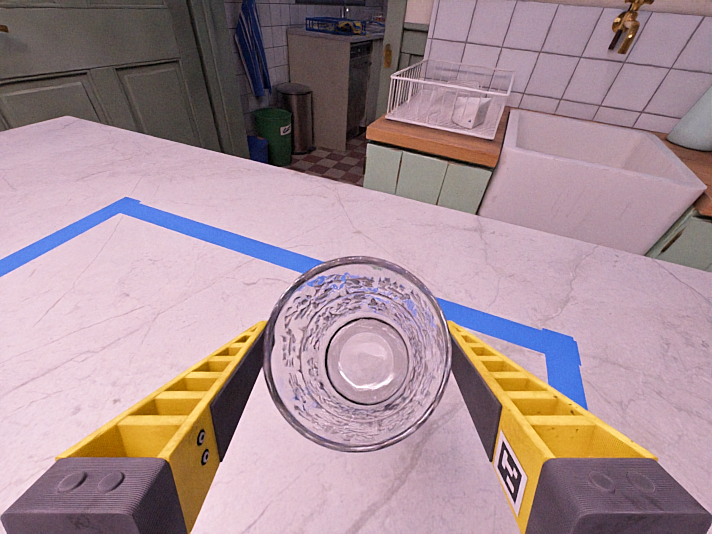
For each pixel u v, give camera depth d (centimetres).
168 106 150.5
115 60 124.3
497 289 47.3
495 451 9.5
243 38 207.9
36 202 56.2
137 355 35.0
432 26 114.1
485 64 114.4
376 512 25.8
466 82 110.4
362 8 349.4
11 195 57.3
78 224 52.1
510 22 104.8
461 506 26.5
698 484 29.1
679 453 31.0
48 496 6.3
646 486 6.4
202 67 164.8
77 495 6.3
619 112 107.1
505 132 93.0
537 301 45.9
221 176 68.6
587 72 104.4
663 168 83.0
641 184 72.2
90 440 7.6
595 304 46.3
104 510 6.0
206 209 58.3
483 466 28.9
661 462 30.3
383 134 88.3
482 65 114.9
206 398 9.2
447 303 44.3
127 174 66.4
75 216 53.8
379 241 54.5
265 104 254.3
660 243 79.1
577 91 108.4
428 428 31.2
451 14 109.8
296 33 246.7
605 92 105.5
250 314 40.4
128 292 41.8
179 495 7.5
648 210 74.7
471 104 85.2
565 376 36.7
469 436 30.9
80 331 36.8
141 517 6.2
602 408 34.1
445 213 63.3
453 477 28.1
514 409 8.7
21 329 36.4
